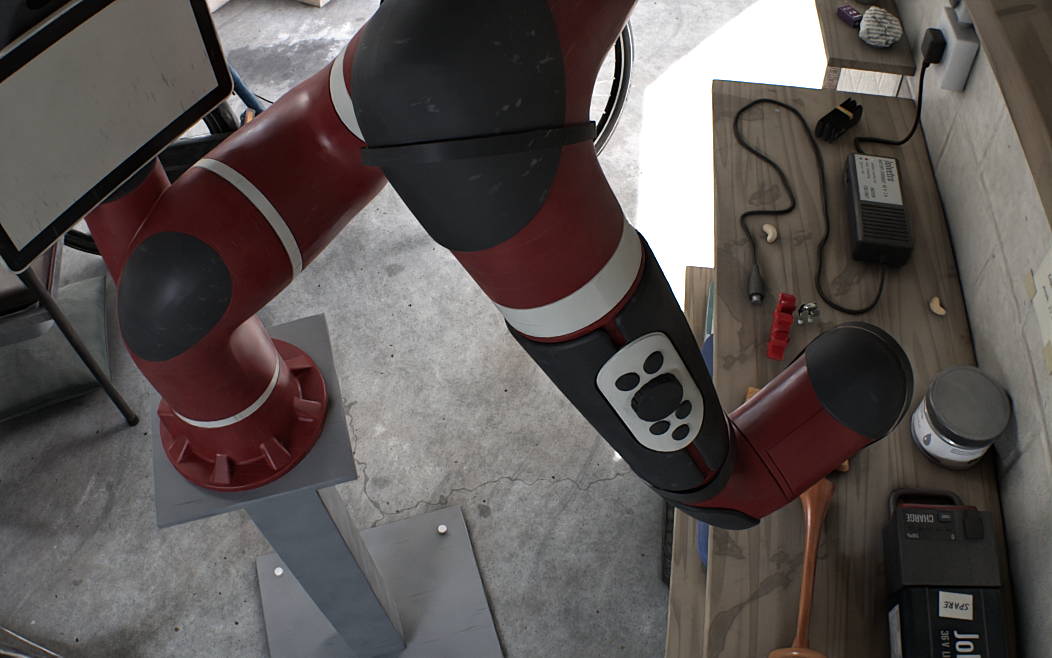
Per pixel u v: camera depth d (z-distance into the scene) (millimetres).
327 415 988
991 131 977
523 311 448
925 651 727
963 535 795
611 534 1804
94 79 599
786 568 847
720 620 819
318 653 1656
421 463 1933
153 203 692
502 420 1992
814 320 1038
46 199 607
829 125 1220
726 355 1014
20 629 1698
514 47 359
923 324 1025
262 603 1726
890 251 1059
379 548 1796
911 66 1286
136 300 676
